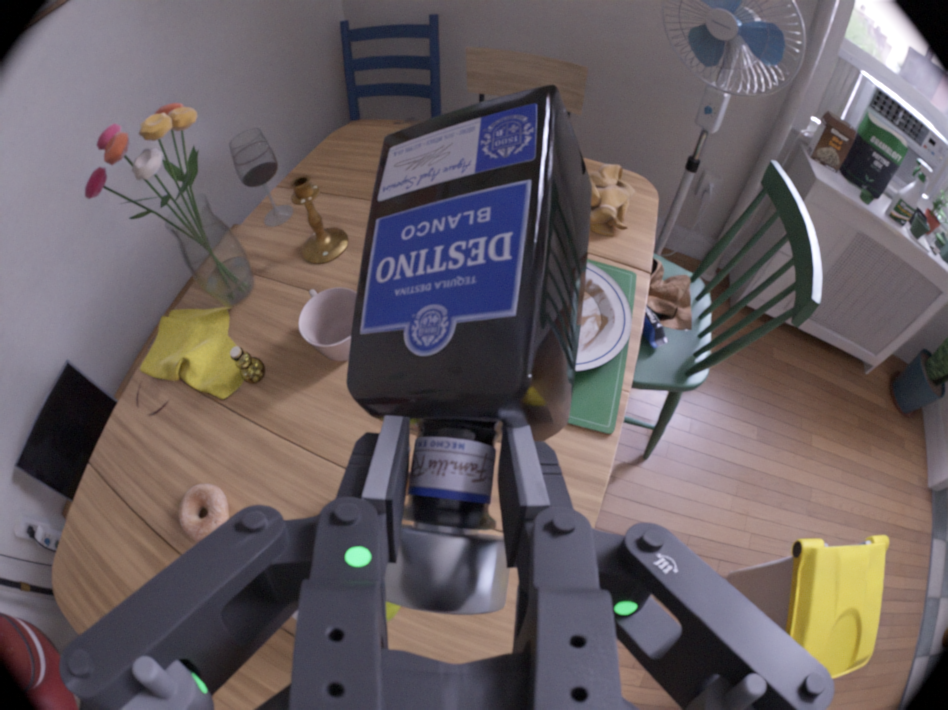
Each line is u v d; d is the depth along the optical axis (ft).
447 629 1.349
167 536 1.487
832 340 4.356
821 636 1.809
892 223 2.598
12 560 1.653
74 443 2.251
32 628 0.716
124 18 1.531
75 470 2.255
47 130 1.456
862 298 3.583
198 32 2.314
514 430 0.369
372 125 3.004
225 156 3.459
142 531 1.486
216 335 2.014
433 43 3.794
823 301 4.013
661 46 3.156
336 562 0.213
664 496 3.874
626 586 0.236
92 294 2.487
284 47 3.407
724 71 2.421
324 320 1.931
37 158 1.481
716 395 4.394
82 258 2.272
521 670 0.164
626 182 2.547
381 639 0.186
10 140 1.163
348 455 1.700
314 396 1.837
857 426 4.019
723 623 0.173
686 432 4.198
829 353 4.605
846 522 3.416
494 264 0.373
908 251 2.639
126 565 1.389
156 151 1.196
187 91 2.604
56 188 1.775
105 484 1.590
